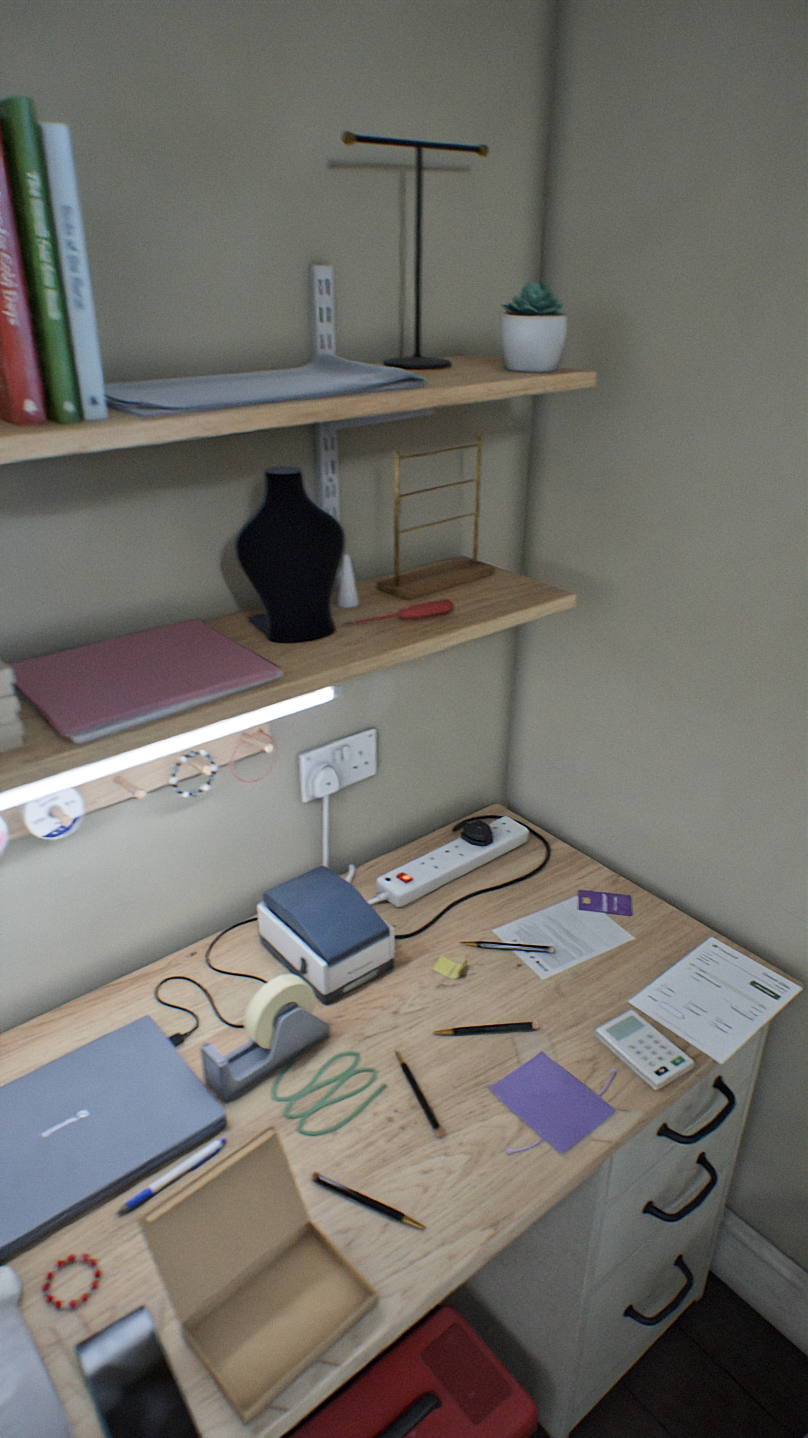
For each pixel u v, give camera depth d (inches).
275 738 55.30
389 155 46.55
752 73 43.05
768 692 51.72
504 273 53.79
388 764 62.31
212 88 40.15
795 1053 57.52
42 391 32.78
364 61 44.01
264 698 41.24
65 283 31.74
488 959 54.71
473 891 60.43
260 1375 34.53
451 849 62.54
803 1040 56.76
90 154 38.07
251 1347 35.40
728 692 53.74
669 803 59.59
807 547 47.56
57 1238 39.32
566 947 55.65
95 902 51.31
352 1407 53.96
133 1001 51.58
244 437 47.01
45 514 42.09
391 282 49.23
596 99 49.47
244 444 47.15
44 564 42.87
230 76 40.44
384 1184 41.63
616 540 56.83
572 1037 49.37
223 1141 43.33
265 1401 33.41
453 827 66.33
